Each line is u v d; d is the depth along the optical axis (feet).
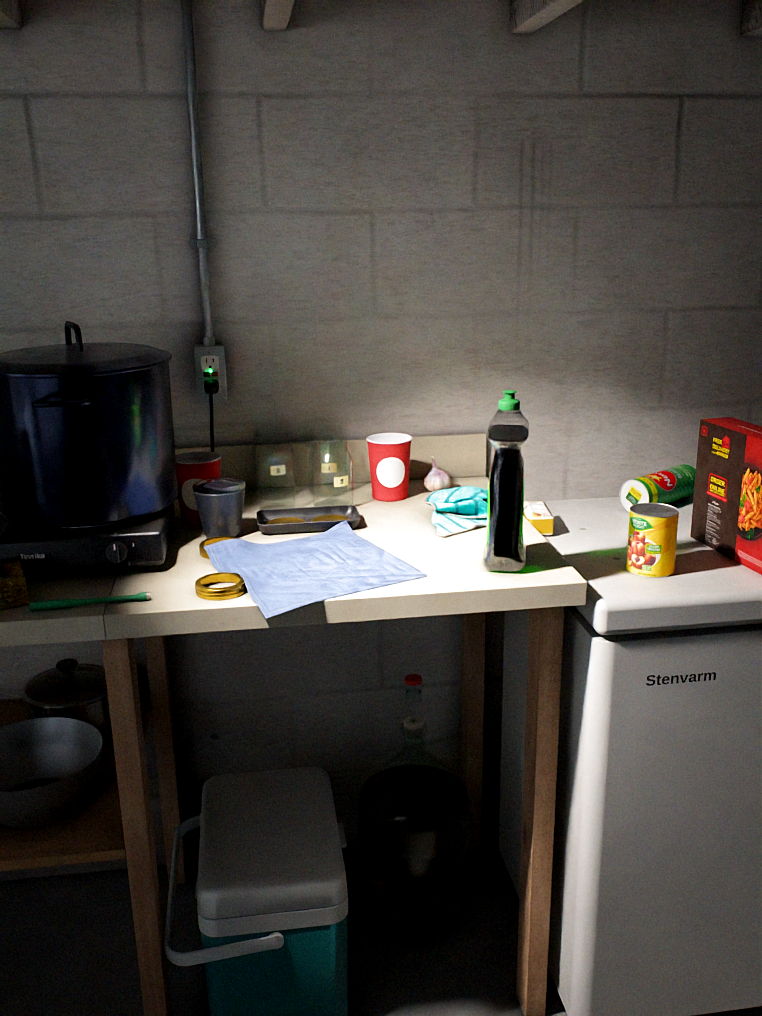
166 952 5.301
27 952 6.328
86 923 6.583
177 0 5.497
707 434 5.336
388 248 6.077
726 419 5.373
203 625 4.464
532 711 5.204
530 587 4.647
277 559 5.042
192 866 7.147
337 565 4.931
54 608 4.447
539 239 6.196
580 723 5.059
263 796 6.067
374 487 6.049
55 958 6.274
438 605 4.605
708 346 6.576
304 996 5.500
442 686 7.061
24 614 4.403
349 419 6.369
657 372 6.579
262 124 5.757
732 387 6.690
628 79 5.981
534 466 6.654
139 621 4.413
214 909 5.231
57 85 5.538
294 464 6.362
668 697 4.896
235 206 5.873
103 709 5.999
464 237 6.124
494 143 5.980
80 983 6.065
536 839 5.355
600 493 6.785
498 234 6.149
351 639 6.844
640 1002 5.480
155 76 5.597
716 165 6.217
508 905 6.693
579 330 6.413
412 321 6.236
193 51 5.508
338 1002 5.565
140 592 4.530
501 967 6.143
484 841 7.379
